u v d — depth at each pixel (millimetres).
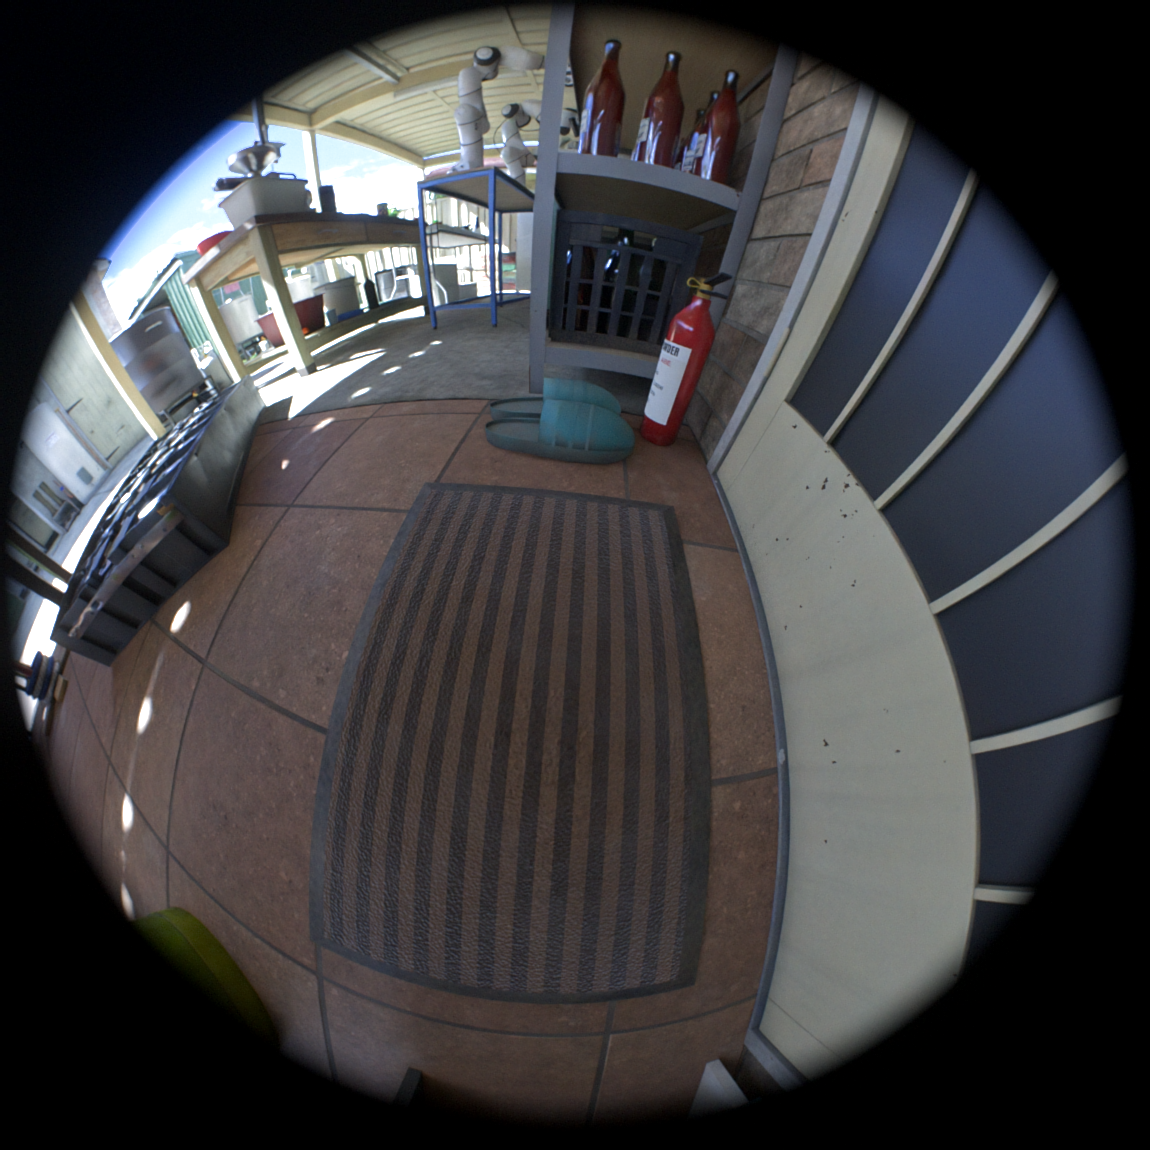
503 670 243
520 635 264
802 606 238
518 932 110
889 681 122
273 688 196
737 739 229
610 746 214
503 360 733
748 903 125
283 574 273
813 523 230
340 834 132
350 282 811
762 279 241
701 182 166
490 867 145
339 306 867
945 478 88
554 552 321
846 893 68
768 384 288
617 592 300
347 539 316
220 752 133
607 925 119
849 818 108
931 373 77
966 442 65
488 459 426
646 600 298
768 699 253
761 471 323
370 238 647
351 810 148
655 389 420
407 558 297
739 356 348
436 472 401
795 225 134
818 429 221
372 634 243
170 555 185
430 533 320
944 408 76
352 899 97
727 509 411
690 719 230
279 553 290
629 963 93
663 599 300
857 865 76
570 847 162
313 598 264
